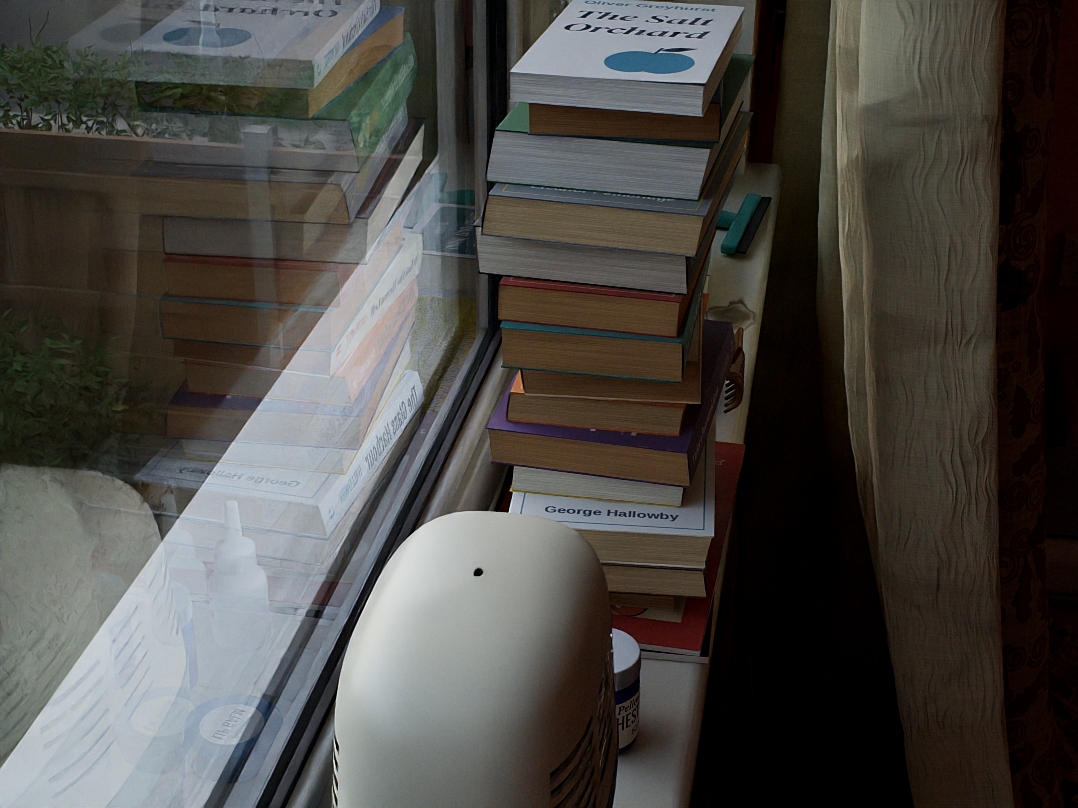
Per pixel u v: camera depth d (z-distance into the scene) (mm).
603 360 999
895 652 1237
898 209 1108
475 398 1181
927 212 1103
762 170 1841
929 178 1092
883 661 1993
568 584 704
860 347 1375
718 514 1173
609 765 741
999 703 1242
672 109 922
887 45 1064
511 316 1006
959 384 1149
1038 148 1204
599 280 994
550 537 731
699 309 1129
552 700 653
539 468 1055
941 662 1227
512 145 975
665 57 959
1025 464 1293
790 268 1960
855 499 1887
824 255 1738
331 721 862
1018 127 1186
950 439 1166
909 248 1117
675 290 985
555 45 981
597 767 706
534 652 661
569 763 671
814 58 1848
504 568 702
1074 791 1645
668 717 988
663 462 1033
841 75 1293
